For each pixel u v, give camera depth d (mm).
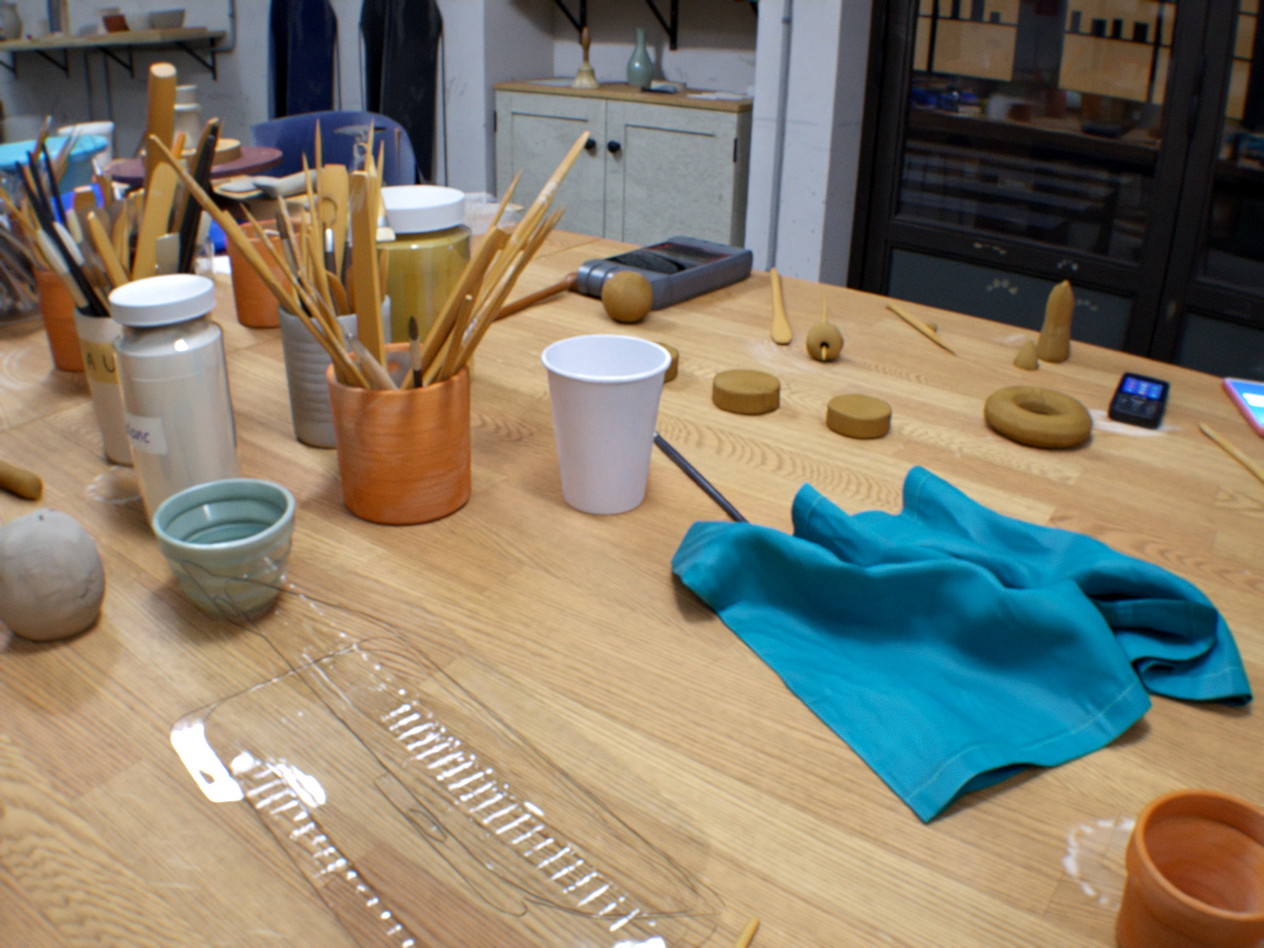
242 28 3350
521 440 836
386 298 808
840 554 639
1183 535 717
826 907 414
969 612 554
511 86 2741
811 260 2402
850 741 510
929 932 401
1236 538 714
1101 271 2167
